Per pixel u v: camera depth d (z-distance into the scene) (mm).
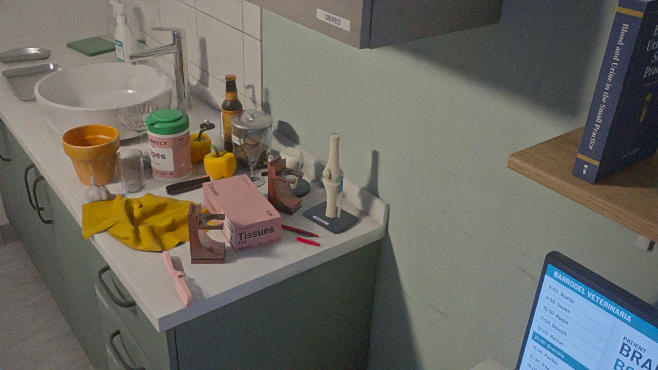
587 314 944
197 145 1769
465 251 1375
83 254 1728
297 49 1676
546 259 979
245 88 1947
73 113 1760
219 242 1429
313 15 1027
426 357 1596
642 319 873
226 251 1443
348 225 1542
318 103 1667
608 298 908
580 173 866
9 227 2891
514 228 1245
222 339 1400
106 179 1668
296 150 1654
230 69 1991
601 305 920
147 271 1367
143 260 1400
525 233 1226
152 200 1560
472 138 1268
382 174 1533
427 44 1295
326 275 1529
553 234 1173
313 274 1497
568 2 1021
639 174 888
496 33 1150
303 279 1483
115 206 1575
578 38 1024
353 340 1723
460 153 1306
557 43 1057
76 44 2620
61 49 2598
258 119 1733
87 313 1922
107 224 1484
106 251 1425
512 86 1155
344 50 1518
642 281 1053
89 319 1923
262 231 1446
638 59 781
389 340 1709
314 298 1539
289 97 1773
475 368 1353
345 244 1504
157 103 1863
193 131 1981
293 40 1679
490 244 1309
